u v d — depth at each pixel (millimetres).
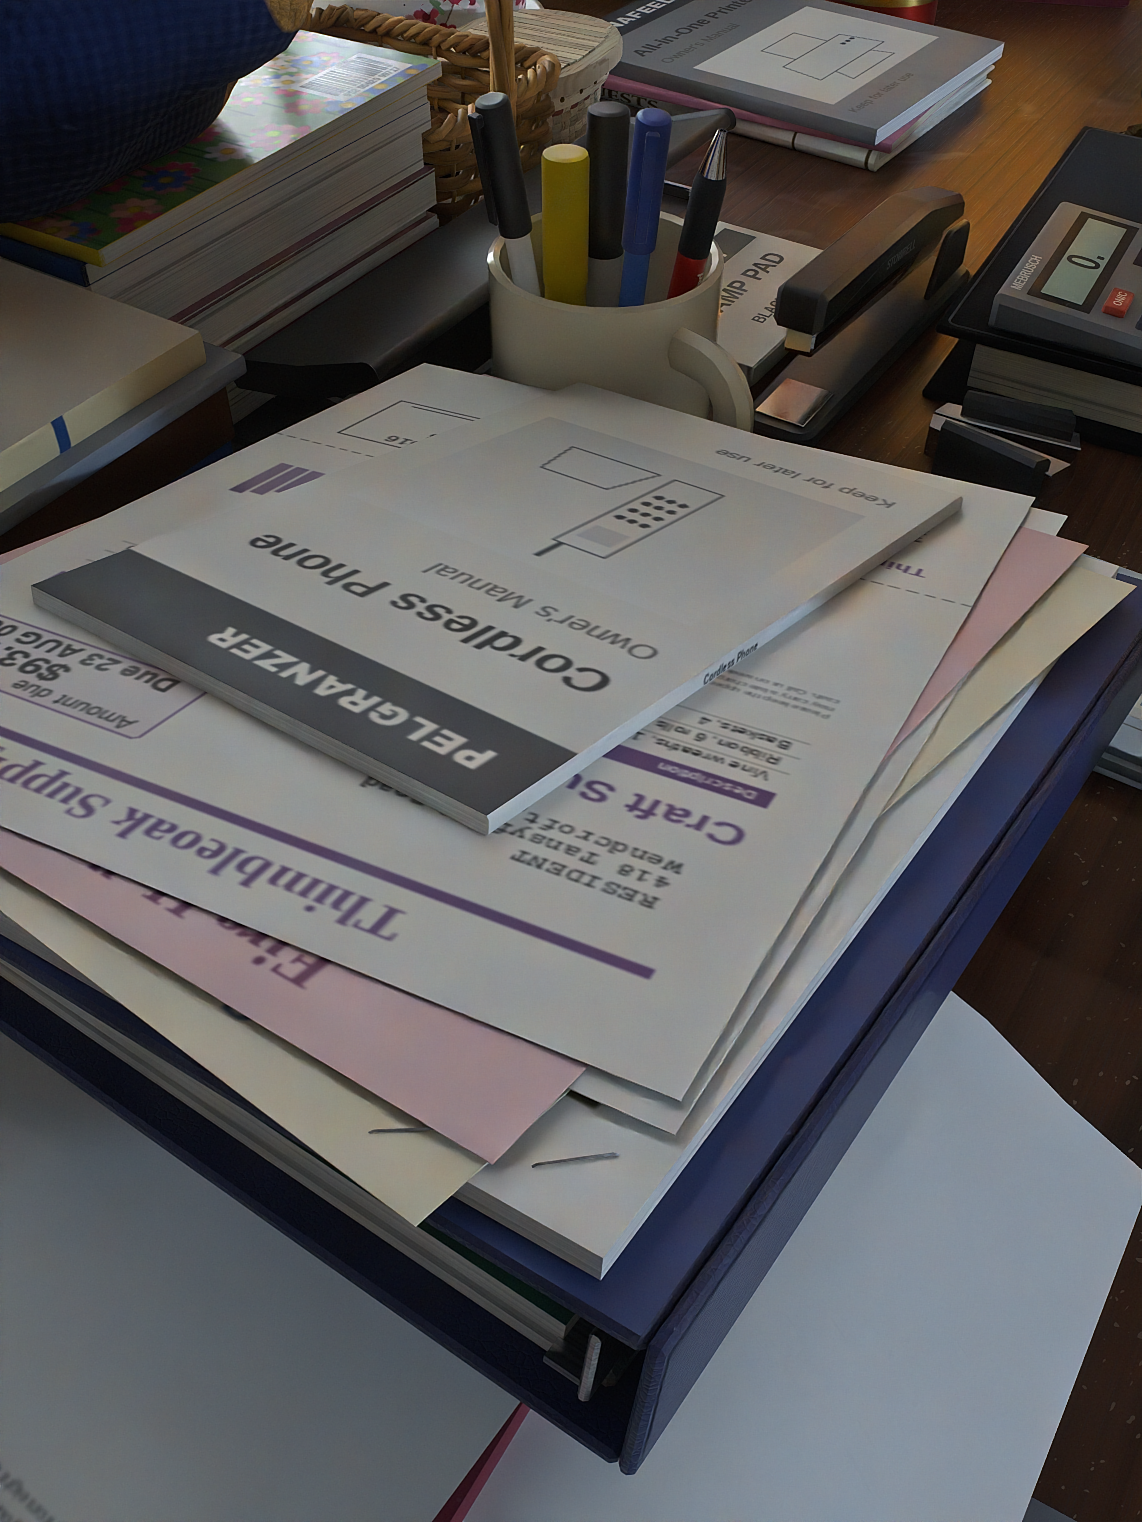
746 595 342
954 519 403
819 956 242
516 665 306
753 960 235
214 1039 216
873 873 263
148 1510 221
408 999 224
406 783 269
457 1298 217
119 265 488
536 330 466
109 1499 223
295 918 238
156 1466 226
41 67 427
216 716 290
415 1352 239
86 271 477
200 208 502
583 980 229
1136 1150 351
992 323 564
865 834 270
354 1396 234
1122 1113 359
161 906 239
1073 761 316
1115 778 440
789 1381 253
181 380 431
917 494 405
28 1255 251
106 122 449
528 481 396
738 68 798
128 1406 233
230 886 244
